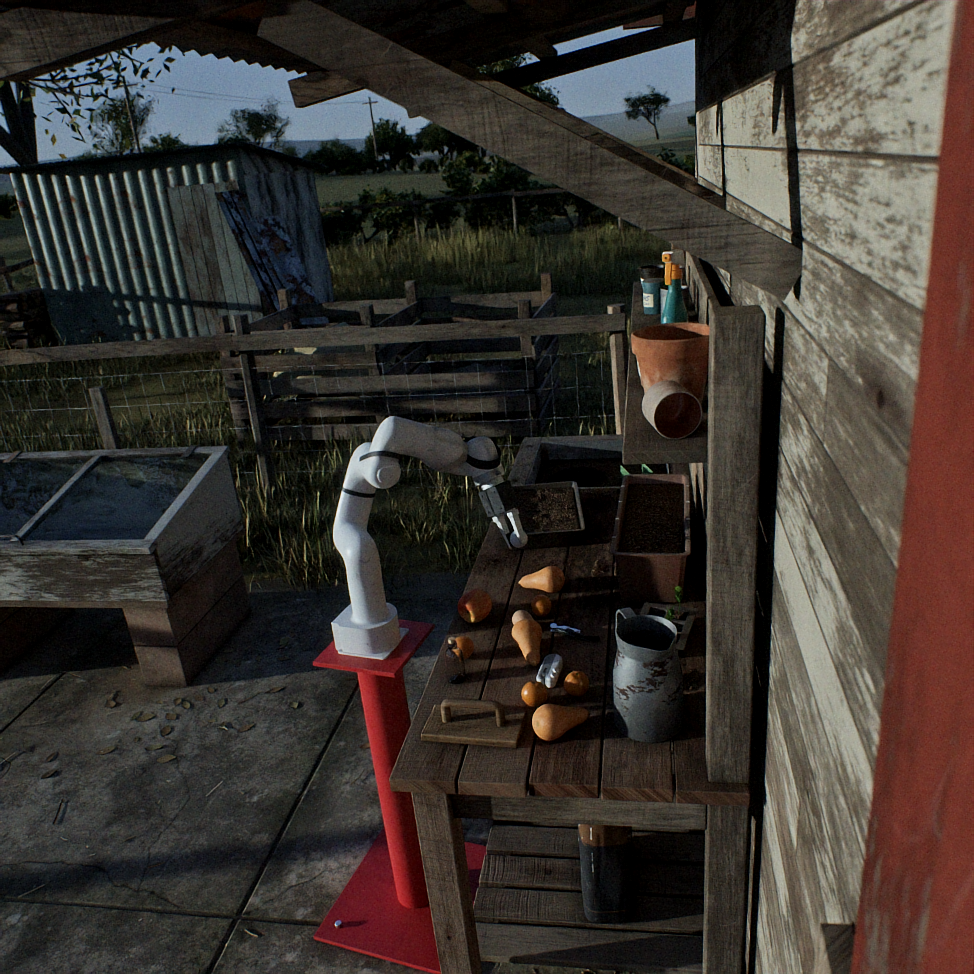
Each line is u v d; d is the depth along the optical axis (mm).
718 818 1456
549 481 2966
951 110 323
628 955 1795
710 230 987
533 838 2127
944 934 318
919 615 379
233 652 3570
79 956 2206
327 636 3625
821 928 778
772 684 1303
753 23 1351
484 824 2534
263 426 5190
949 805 311
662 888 1951
